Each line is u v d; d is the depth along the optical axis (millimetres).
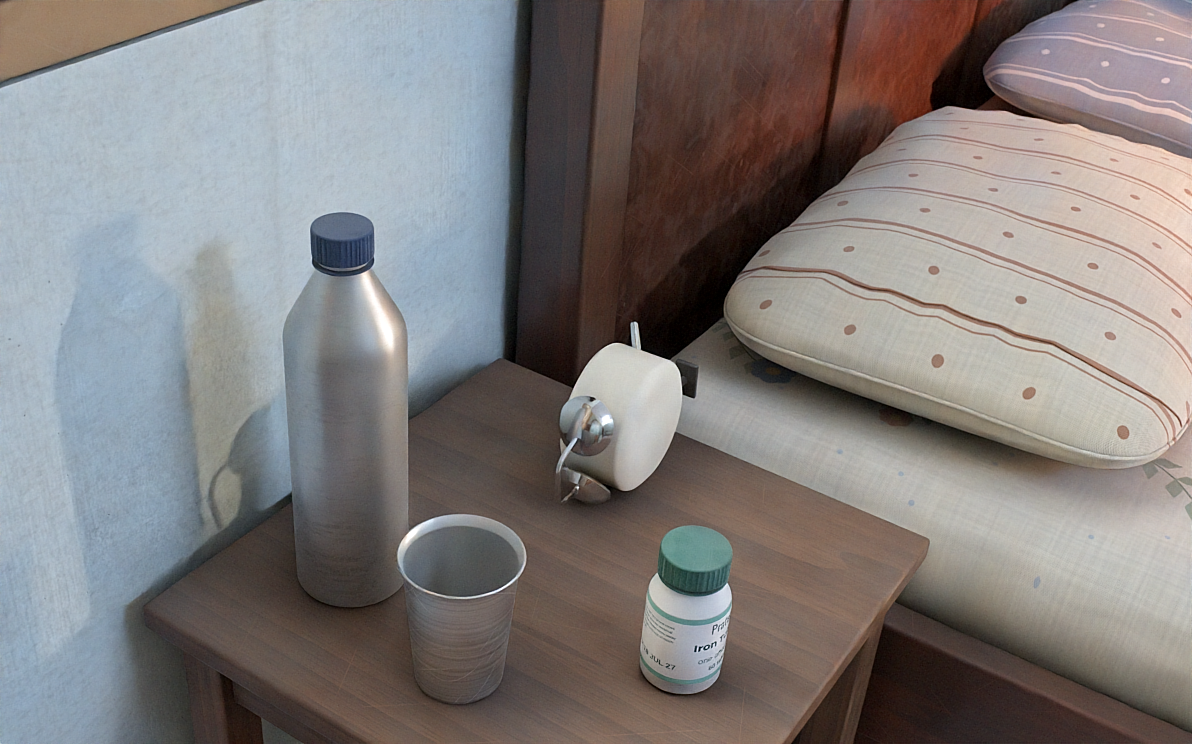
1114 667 1040
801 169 1494
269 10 813
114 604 878
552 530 969
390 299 809
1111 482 1118
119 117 746
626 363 974
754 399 1186
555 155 1065
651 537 971
